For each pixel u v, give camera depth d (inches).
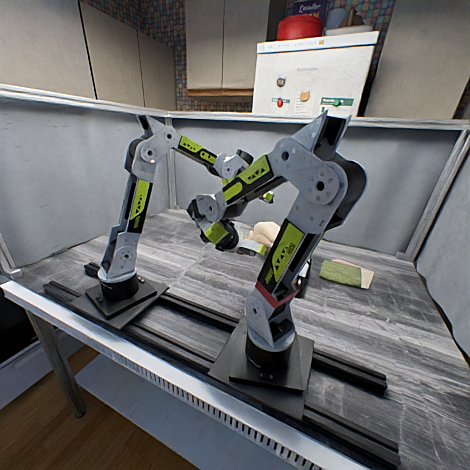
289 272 16.11
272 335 16.23
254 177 13.51
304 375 17.86
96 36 53.99
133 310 23.09
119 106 37.15
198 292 28.53
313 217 11.22
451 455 14.93
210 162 25.12
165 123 48.48
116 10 67.91
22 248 30.83
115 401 38.53
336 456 14.63
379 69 46.13
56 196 33.37
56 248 35.21
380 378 18.42
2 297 38.95
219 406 16.86
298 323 24.76
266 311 15.93
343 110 42.70
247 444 34.29
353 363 19.33
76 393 41.38
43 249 33.23
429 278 32.74
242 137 44.54
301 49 42.15
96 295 23.90
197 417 37.12
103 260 23.59
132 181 22.45
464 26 39.43
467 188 29.30
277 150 11.71
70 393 40.15
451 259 28.25
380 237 41.05
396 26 42.98
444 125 31.04
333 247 42.48
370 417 16.70
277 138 42.08
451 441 15.65
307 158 10.49
